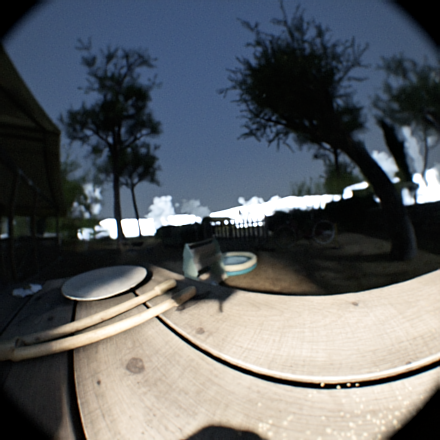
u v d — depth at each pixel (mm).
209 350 84
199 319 136
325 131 6622
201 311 155
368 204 2266
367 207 2151
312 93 828
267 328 102
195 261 1378
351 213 2715
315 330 73
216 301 182
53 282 123
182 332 110
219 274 1724
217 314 146
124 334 85
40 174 1119
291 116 1662
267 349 72
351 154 965
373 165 680
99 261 2585
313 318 91
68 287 123
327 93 682
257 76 1073
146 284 249
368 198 2193
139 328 104
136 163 13064
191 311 156
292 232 4096
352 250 1377
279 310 130
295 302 135
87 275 213
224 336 102
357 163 926
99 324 84
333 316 78
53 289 100
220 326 120
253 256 2107
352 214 2656
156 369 50
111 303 144
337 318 71
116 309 117
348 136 842
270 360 58
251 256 2199
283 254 2372
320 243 2283
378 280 464
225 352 78
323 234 3388
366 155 737
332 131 1081
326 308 96
